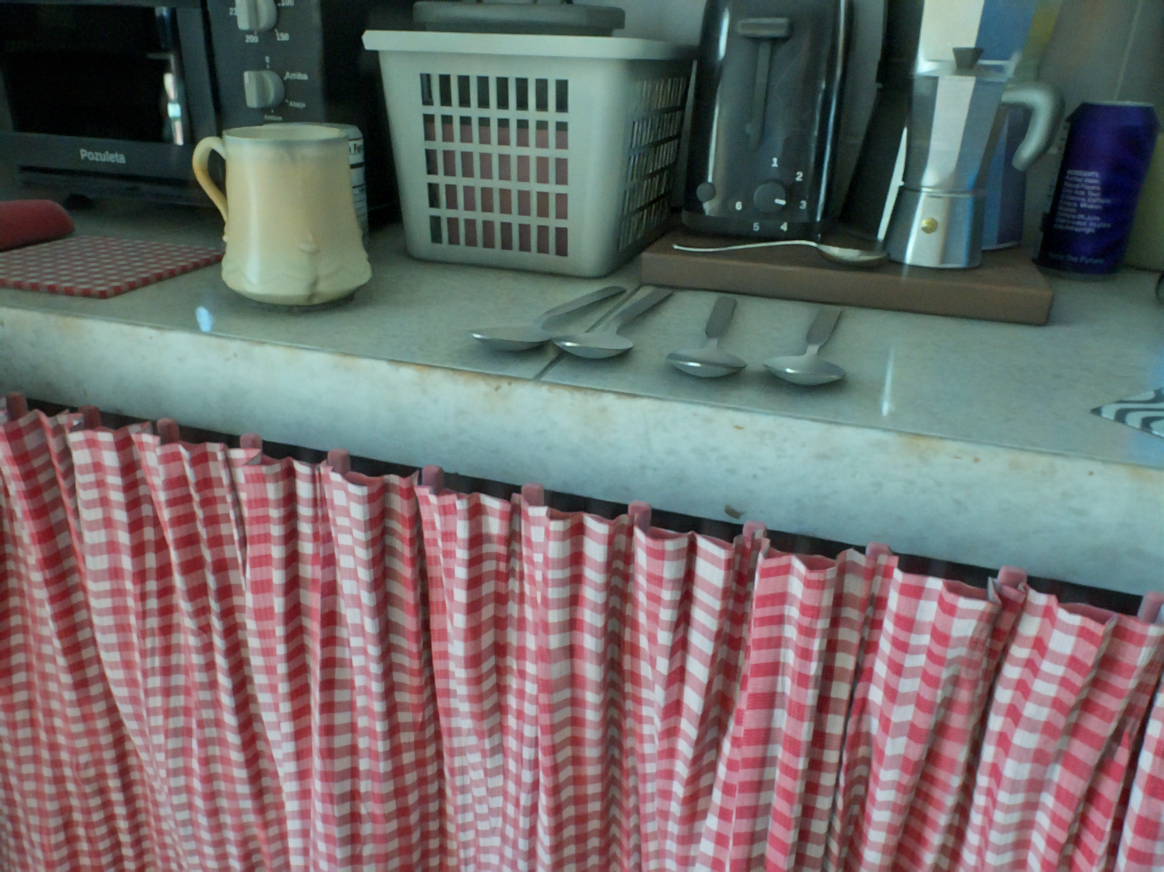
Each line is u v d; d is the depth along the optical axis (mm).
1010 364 457
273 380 457
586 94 550
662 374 426
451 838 510
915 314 544
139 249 620
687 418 394
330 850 486
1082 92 720
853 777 394
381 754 471
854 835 409
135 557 481
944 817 387
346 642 458
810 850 398
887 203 629
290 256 484
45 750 564
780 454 386
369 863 492
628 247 645
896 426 374
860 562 363
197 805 536
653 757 441
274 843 553
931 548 381
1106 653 337
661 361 444
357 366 438
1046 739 355
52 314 488
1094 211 623
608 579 391
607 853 476
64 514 501
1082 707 348
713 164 612
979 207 556
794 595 368
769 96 585
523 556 413
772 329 503
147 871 624
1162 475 342
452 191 626
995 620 337
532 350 454
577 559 394
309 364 447
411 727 475
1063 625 333
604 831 465
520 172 603
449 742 475
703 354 445
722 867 411
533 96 560
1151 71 701
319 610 455
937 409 394
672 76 661
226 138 471
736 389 410
